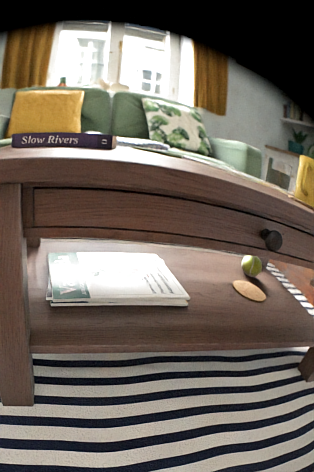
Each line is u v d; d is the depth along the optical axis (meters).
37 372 0.604
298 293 1.004
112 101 1.351
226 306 0.603
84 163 0.261
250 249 0.378
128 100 1.319
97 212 0.335
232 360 0.665
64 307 0.553
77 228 0.349
